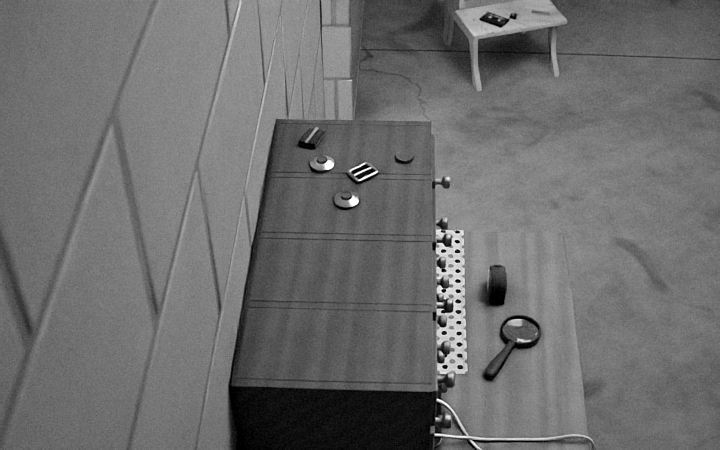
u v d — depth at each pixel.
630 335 3.293
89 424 0.709
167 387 0.951
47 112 0.610
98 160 0.726
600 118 4.121
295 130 1.654
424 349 1.322
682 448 2.968
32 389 0.595
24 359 0.585
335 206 1.521
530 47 4.496
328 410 1.306
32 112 0.585
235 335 1.340
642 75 4.337
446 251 2.425
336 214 1.509
